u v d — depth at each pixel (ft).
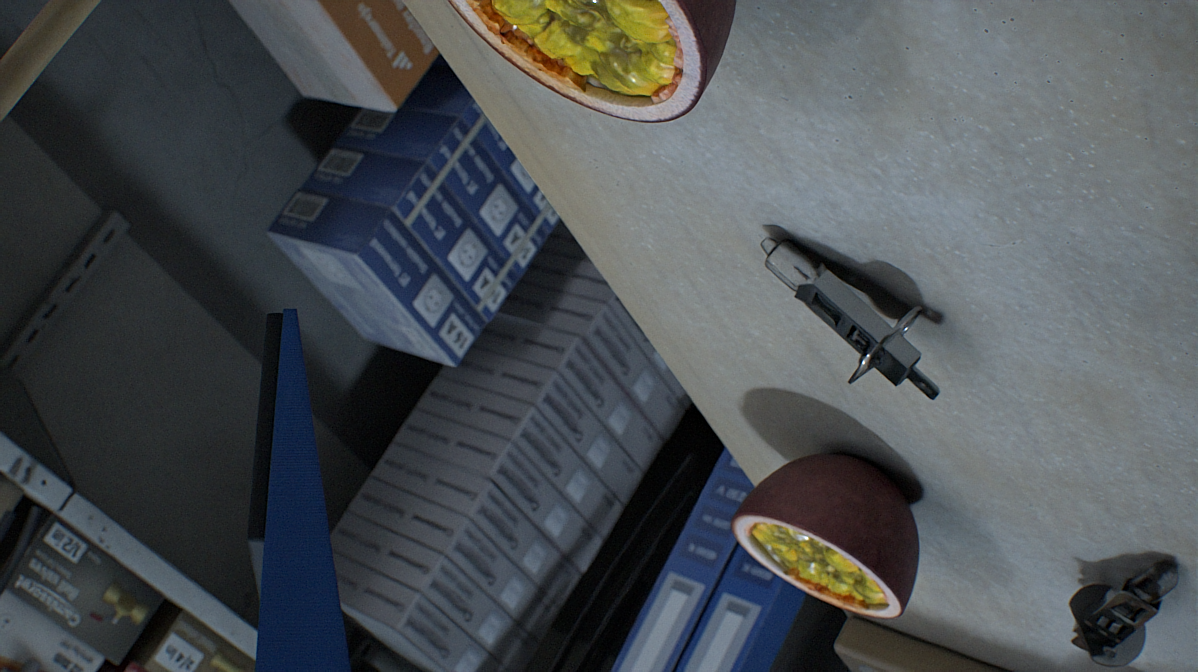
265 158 6.677
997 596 1.510
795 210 1.078
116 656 5.603
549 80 0.876
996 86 0.833
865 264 1.088
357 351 7.321
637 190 1.187
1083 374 1.046
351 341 7.279
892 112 0.910
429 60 6.017
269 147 6.681
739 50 0.945
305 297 7.012
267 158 6.685
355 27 5.679
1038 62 0.795
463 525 6.377
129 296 6.296
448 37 1.141
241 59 6.468
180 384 6.584
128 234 6.230
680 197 1.158
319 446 7.262
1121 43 0.745
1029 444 1.185
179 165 6.348
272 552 0.493
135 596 5.617
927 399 1.218
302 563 0.491
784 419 1.422
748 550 1.450
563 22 0.828
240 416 6.869
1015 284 0.997
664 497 7.164
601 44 0.823
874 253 1.067
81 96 5.927
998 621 1.571
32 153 5.818
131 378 6.386
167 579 5.543
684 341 1.395
